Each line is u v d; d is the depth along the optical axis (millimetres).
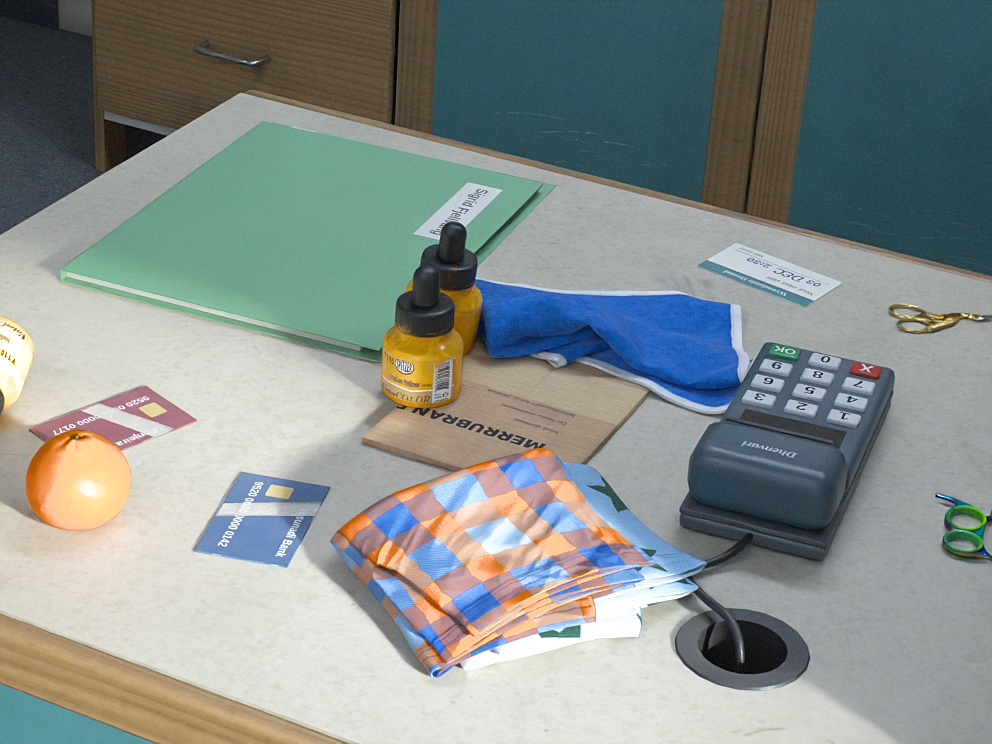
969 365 1474
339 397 1388
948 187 2761
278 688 1127
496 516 1223
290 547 1237
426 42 3019
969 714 1141
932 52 2700
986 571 1258
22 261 1526
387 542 1204
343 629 1174
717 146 2884
